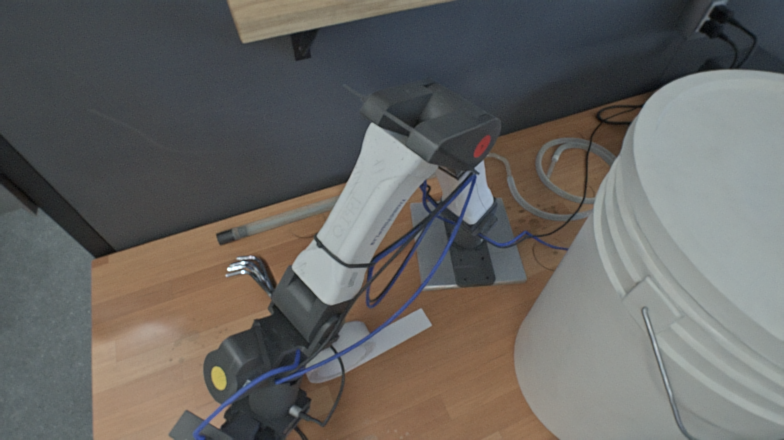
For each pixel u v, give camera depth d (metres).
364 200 0.393
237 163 0.739
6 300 1.661
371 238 0.418
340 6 0.342
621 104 1.043
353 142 0.813
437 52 0.722
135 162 0.654
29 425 1.393
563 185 0.882
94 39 0.497
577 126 0.991
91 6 0.470
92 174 0.639
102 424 0.600
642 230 0.295
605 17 0.815
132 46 0.521
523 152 0.937
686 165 0.317
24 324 1.604
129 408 0.614
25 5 0.443
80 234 0.718
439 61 0.740
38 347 1.552
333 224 0.413
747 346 0.259
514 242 0.780
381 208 0.393
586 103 1.025
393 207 0.411
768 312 0.238
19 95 0.510
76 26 0.479
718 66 0.899
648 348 0.337
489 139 0.425
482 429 0.606
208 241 0.788
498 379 0.648
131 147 0.631
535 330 0.559
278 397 0.481
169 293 0.725
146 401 0.620
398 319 0.703
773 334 0.231
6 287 1.695
